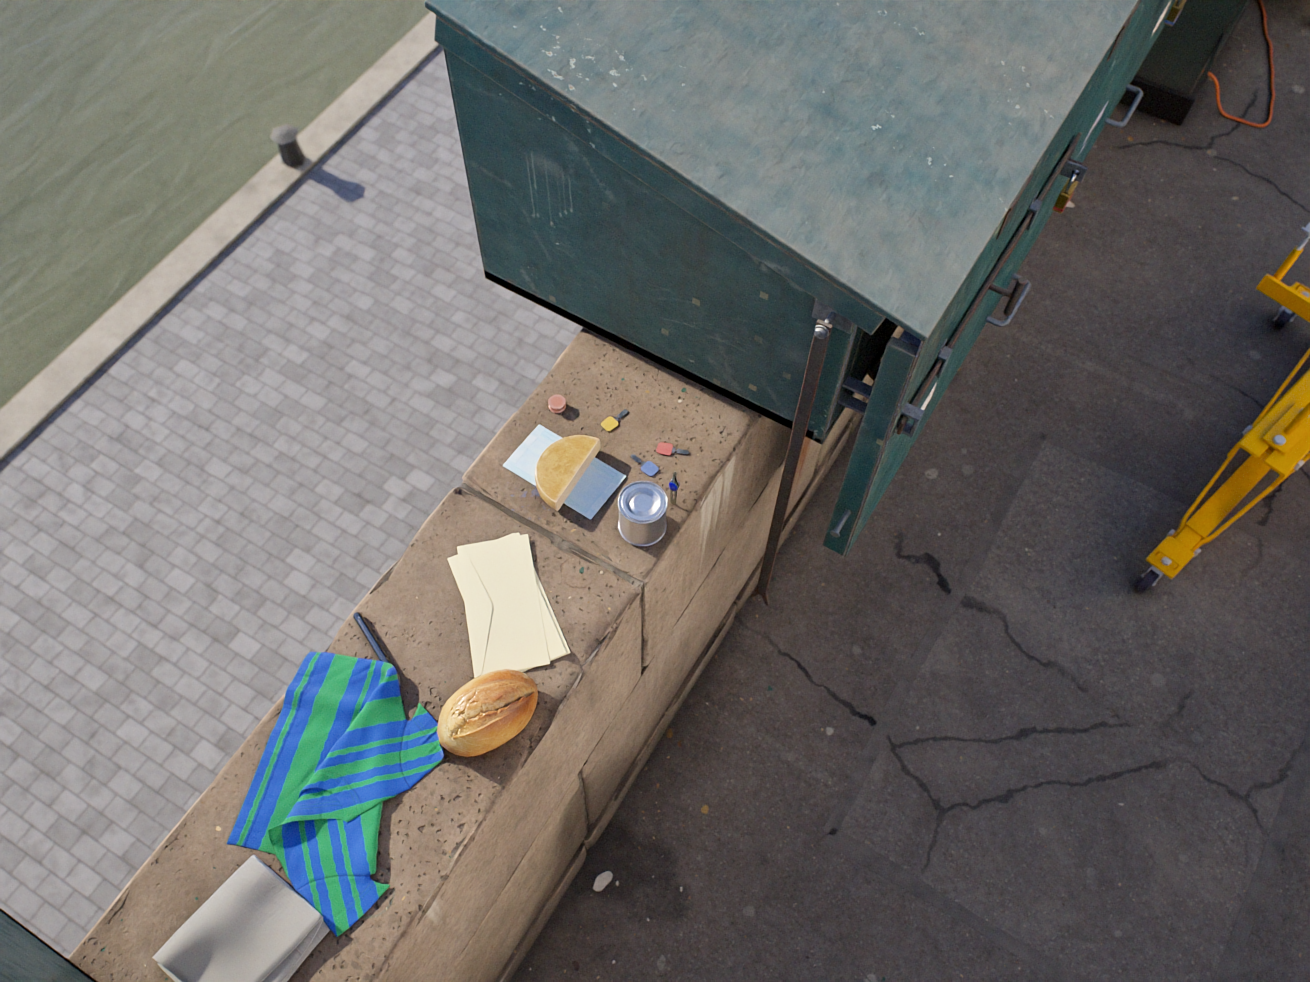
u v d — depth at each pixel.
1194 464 2.836
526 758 1.573
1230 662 2.578
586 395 1.868
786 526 2.660
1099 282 3.125
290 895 1.469
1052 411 2.916
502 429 1.837
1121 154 3.363
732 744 2.484
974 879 2.345
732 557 2.260
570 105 1.492
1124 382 2.960
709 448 1.817
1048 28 1.720
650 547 1.727
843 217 1.506
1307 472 2.824
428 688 1.617
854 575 2.686
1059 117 1.657
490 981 2.131
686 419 1.843
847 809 2.414
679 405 1.858
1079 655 2.587
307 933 1.437
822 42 1.612
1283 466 2.278
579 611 1.675
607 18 1.545
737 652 2.590
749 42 1.583
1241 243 3.192
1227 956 2.272
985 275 1.787
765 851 2.372
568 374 1.890
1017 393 2.944
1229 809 2.416
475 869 1.600
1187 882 2.342
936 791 2.434
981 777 2.449
